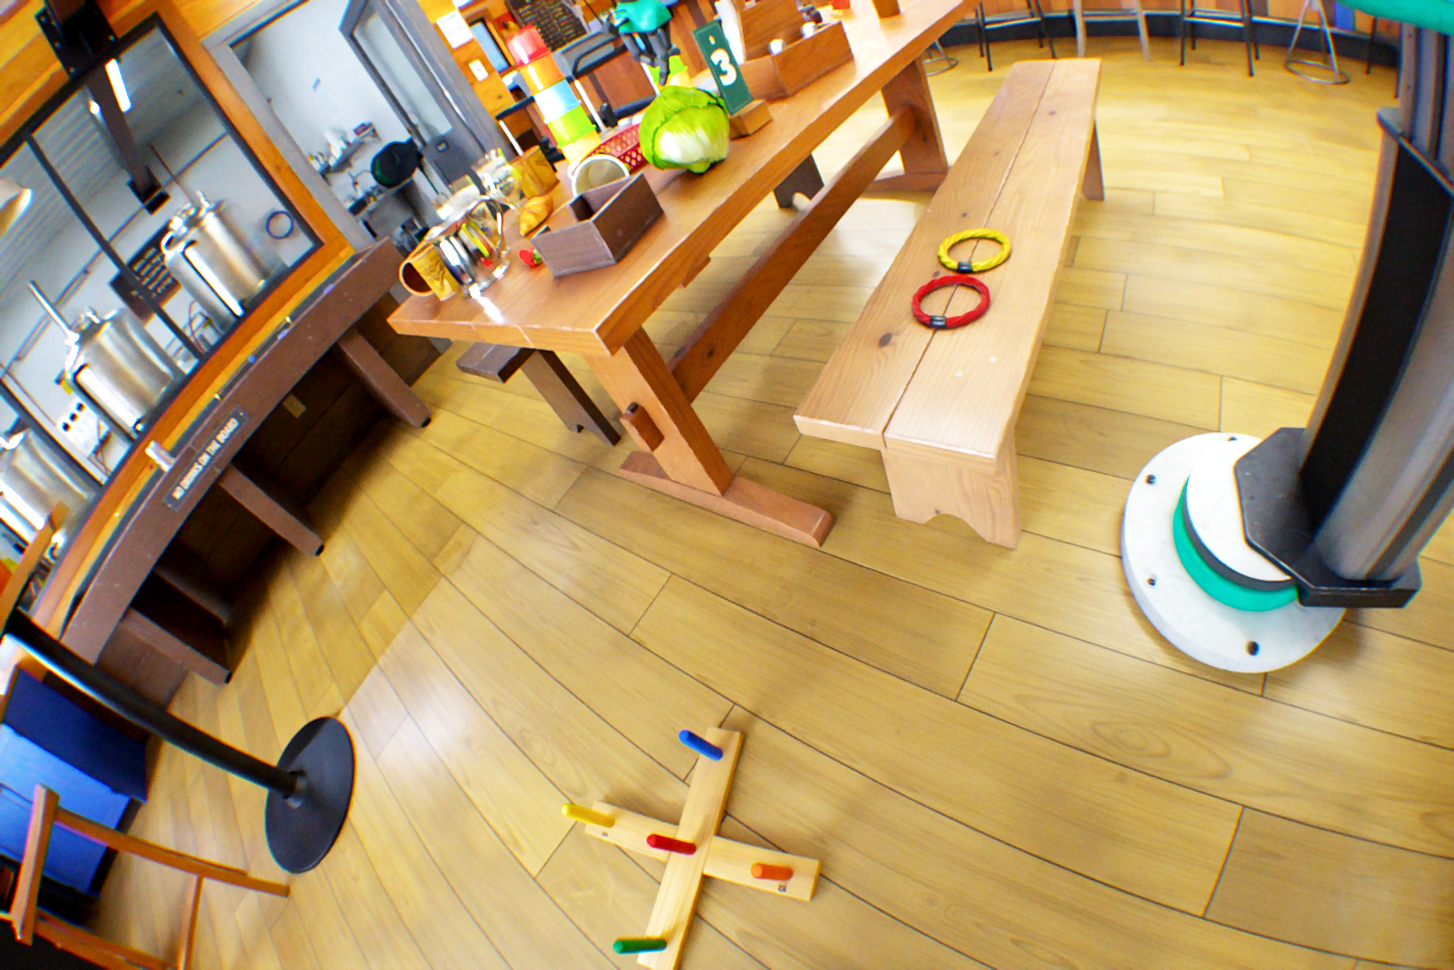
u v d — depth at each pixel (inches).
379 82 118.98
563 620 53.37
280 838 46.75
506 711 48.70
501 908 35.42
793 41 38.21
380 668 59.99
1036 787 28.13
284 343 72.85
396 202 174.03
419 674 56.60
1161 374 41.81
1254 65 68.79
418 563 70.45
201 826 53.89
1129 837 23.40
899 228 74.35
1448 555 18.74
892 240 72.97
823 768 34.90
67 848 46.81
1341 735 18.94
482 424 87.62
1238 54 73.96
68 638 49.40
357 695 58.57
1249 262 43.71
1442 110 6.80
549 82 40.56
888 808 31.36
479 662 54.18
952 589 39.39
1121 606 32.51
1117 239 54.82
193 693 78.56
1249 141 55.38
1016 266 32.42
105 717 68.70
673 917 30.71
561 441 73.98
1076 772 27.51
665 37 32.05
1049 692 31.51
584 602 53.80
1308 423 24.28
